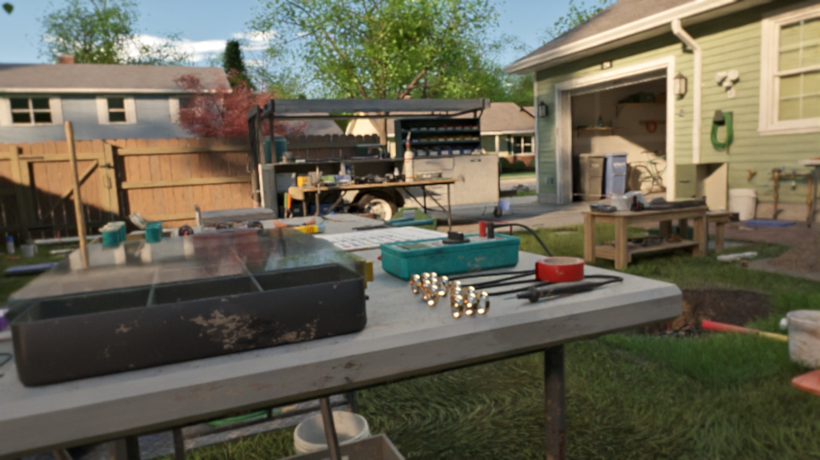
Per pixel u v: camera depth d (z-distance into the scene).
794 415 1.767
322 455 1.325
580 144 11.167
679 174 7.129
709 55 7.283
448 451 1.637
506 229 7.001
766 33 6.552
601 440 1.687
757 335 2.498
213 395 0.386
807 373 2.061
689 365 2.129
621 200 4.411
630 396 1.973
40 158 7.843
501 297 0.546
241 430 1.869
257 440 1.799
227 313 0.408
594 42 8.526
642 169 11.874
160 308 0.390
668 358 2.260
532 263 0.717
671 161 7.989
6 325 1.248
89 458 1.733
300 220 1.521
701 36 7.377
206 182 8.791
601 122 11.164
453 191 7.117
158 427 0.379
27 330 0.360
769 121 6.641
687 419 1.764
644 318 0.539
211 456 1.661
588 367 2.279
